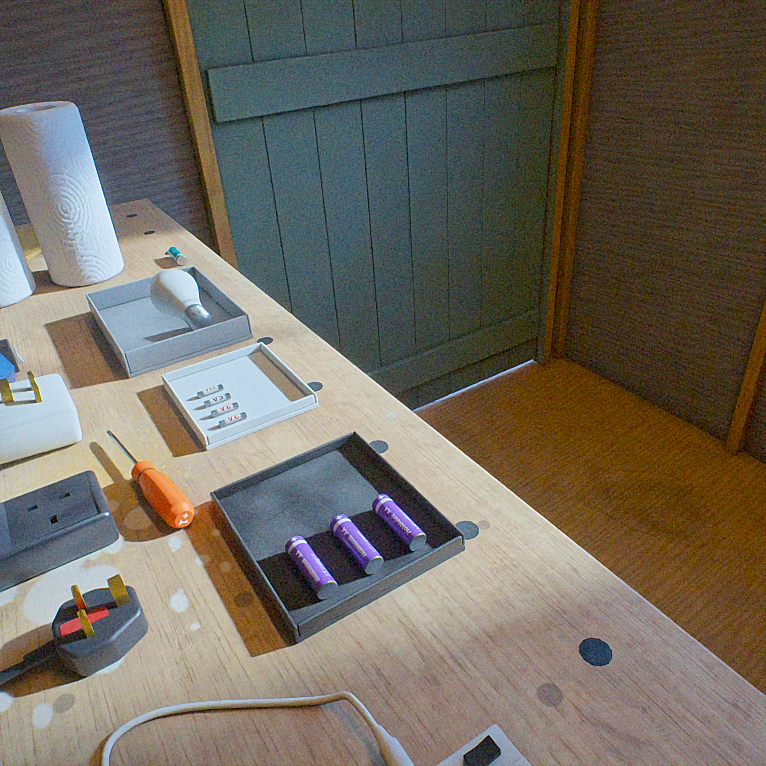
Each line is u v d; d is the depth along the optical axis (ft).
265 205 4.890
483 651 1.252
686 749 1.075
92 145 4.100
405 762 1.031
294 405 1.946
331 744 1.119
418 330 6.266
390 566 1.425
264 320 2.535
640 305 6.340
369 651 1.268
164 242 3.391
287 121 4.708
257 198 4.833
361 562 1.397
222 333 2.337
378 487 1.646
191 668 1.261
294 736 1.135
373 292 5.781
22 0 3.613
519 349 7.202
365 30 4.734
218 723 1.164
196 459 1.818
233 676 1.241
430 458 1.756
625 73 5.638
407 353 6.317
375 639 1.290
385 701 1.179
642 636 1.258
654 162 5.687
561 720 1.129
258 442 1.866
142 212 3.874
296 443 1.851
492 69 5.385
